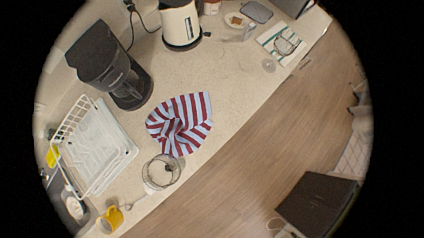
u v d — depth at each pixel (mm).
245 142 1414
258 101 540
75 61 286
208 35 534
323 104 1472
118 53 296
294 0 486
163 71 556
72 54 290
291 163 1383
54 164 482
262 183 1359
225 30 585
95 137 517
